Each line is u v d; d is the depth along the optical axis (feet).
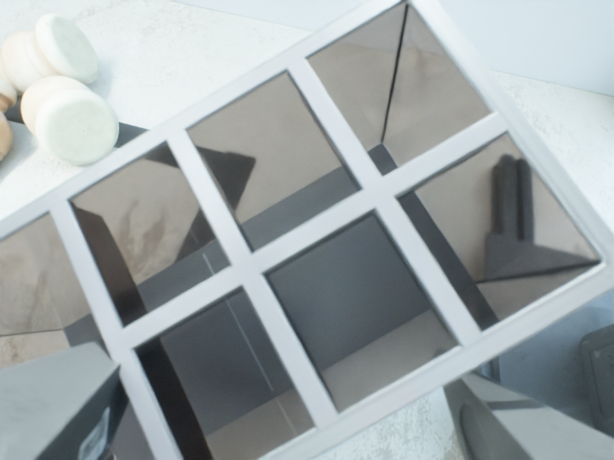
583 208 0.231
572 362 0.953
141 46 1.678
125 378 0.248
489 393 0.274
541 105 1.642
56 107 1.140
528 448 0.214
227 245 0.254
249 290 0.248
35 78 1.345
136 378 0.247
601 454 0.217
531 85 1.703
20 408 0.192
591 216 0.230
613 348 0.870
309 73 0.267
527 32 1.572
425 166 0.247
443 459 0.967
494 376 0.953
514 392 0.280
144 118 1.472
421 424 1.004
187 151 0.269
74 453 0.198
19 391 0.206
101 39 1.686
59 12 1.763
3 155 1.288
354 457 0.958
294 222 0.530
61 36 1.322
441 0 1.554
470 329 0.228
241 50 1.703
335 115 0.260
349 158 0.254
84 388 0.217
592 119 1.618
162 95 1.538
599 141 1.556
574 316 1.013
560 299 0.225
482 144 0.245
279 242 0.250
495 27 1.587
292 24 1.799
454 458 0.970
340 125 0.258
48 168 1.332
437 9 0.264
